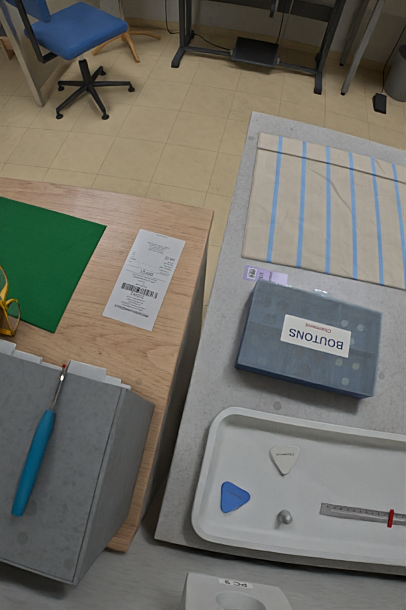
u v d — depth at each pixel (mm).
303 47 2201
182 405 959
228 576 349
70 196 578
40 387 259
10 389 257
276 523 403
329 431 430
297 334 460
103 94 1963
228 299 518
